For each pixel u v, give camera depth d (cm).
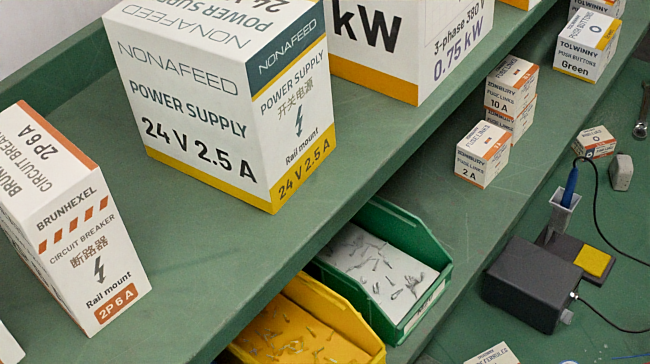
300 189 40.9
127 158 44.4
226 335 35.1
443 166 84.1
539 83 94.6
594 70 92.2
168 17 35.5
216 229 39.2
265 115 35.0
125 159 44.3
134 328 34.6
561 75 95.6
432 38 43.2
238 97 33.9
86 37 48.7
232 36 33.5
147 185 42.3
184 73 35.4
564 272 114.2
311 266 67.7
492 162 78.8
